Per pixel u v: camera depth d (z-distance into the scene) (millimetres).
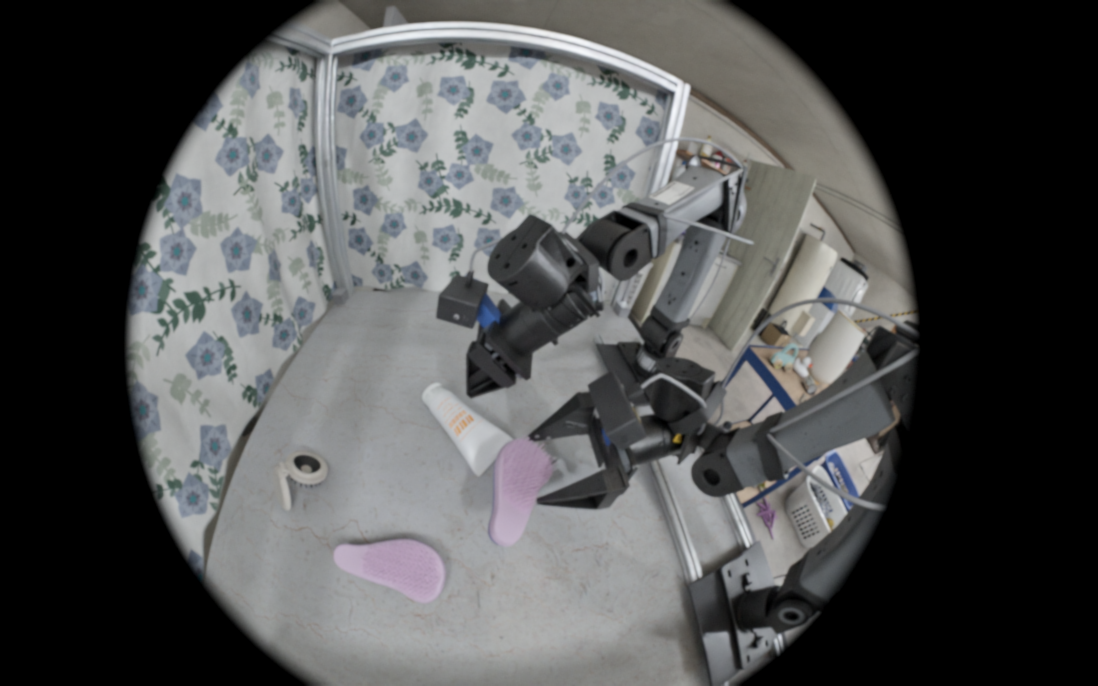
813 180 993
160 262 104
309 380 423
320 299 569
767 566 205
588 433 348
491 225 653
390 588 207
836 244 2226
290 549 195
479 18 846
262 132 224
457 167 545
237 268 272
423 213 598
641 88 415
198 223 157
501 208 619
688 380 239
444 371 509
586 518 322
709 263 347
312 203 464
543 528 306
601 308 276
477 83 410
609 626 197
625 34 823
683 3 355
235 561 135
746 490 897
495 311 309
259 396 343
